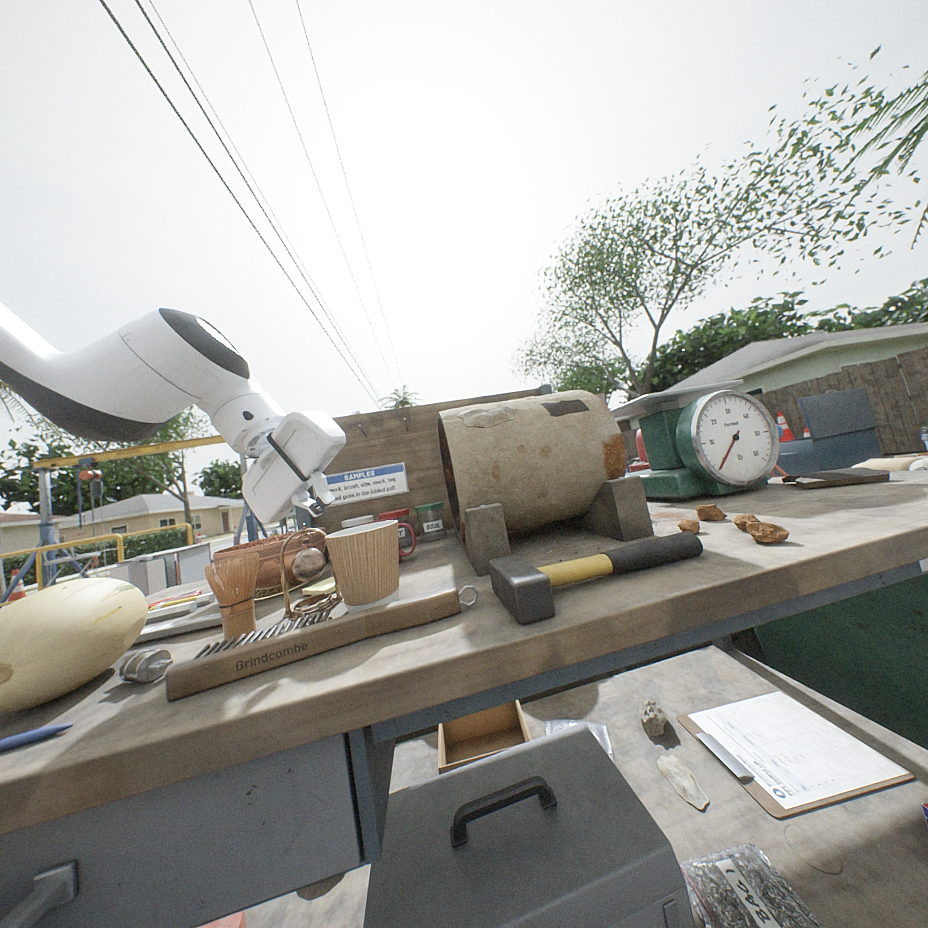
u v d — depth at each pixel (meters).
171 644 0.389
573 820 0.440
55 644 0.274
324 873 0.244
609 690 0.862
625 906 0.369
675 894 0.380
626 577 0.334
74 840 0.226
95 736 0.227
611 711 0.791
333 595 0.470
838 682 0.788
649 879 0.380
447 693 0.240
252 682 0.262
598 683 0.896
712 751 0.641
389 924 0.368
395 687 0.235
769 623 0.928
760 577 0.289
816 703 0.708
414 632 0.298
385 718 0.232
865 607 0.702
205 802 0.239
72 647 0.282
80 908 0.222
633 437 11.221
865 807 0.509
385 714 0.232
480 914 0.362
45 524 4.680
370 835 0.256
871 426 4.243
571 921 0.358
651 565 0.343
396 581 0.392
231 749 0.216
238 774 0.244
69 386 0.277
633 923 0.367
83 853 0.225
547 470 0.493
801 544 0.335
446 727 0.782
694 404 0.668
